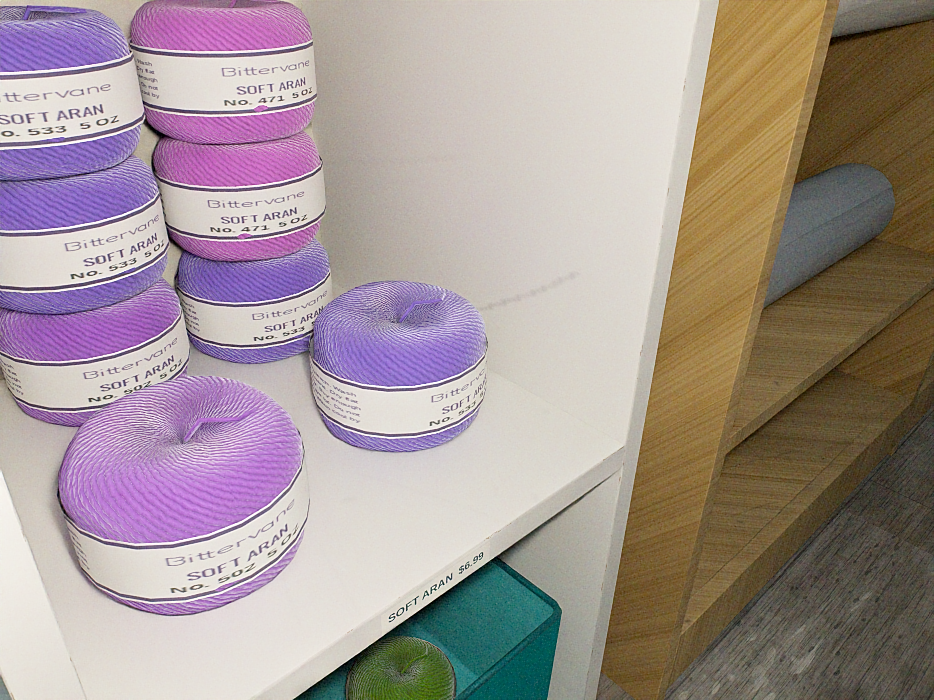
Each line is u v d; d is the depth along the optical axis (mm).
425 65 465
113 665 308
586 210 410
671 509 619
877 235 1008
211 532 303
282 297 486
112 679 303
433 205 505
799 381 687
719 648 798
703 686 757
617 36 360
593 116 386
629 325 415
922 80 910
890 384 1063
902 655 796
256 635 323
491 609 590
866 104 964
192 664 310
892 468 1073
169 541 296
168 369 454
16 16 382
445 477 418
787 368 706
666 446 600
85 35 357
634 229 391
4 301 398
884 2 641
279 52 419
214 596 317
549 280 449
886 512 991
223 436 326
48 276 386
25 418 456
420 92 476
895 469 1071
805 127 451
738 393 548
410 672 569
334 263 626
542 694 559
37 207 372
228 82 411
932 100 910
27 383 421
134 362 431
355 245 593
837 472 903
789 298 840
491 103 435
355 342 400
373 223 564
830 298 843
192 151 441
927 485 1041
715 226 502
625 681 744
